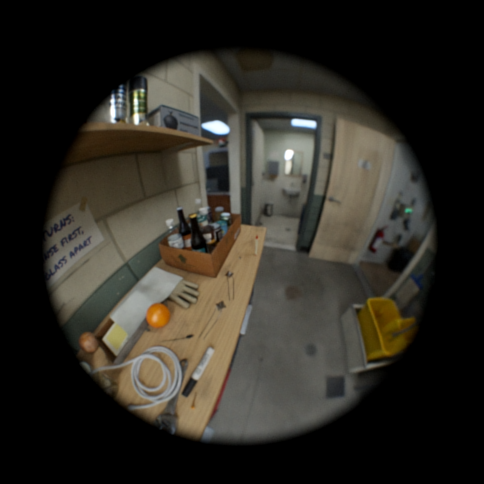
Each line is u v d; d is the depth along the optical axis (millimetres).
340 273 1574
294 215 3493
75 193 168
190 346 262
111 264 327
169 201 579
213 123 2569
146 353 218
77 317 176
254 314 1192
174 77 275
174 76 271
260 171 2197
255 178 1830
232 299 394
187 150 597
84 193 196
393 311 589
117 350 192
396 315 539
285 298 1333
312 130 1979
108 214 296
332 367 646
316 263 1798
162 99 305
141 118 200
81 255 214
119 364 166
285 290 1426
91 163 187
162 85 258
